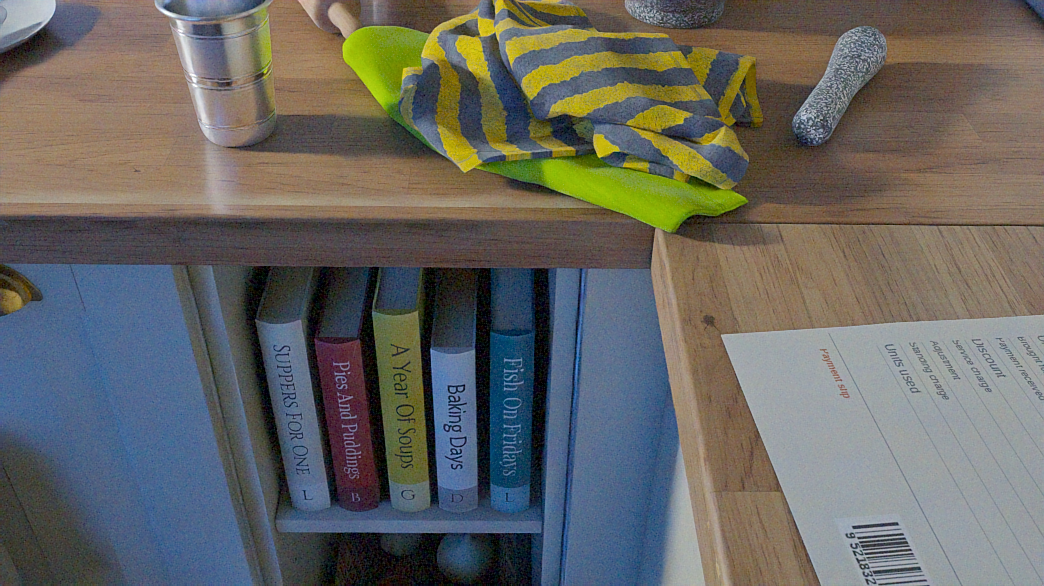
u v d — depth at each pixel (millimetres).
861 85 740
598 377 770
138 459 822
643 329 739
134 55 790
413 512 934
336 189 648
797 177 670
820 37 840
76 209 625
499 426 865
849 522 447
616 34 705
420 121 659
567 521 903
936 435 489
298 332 799
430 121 656
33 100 731
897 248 610
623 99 652
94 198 635
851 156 693
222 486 844
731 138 640
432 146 680
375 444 913
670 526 754
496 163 653
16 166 662
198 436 806
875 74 790
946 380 519
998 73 795
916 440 486
